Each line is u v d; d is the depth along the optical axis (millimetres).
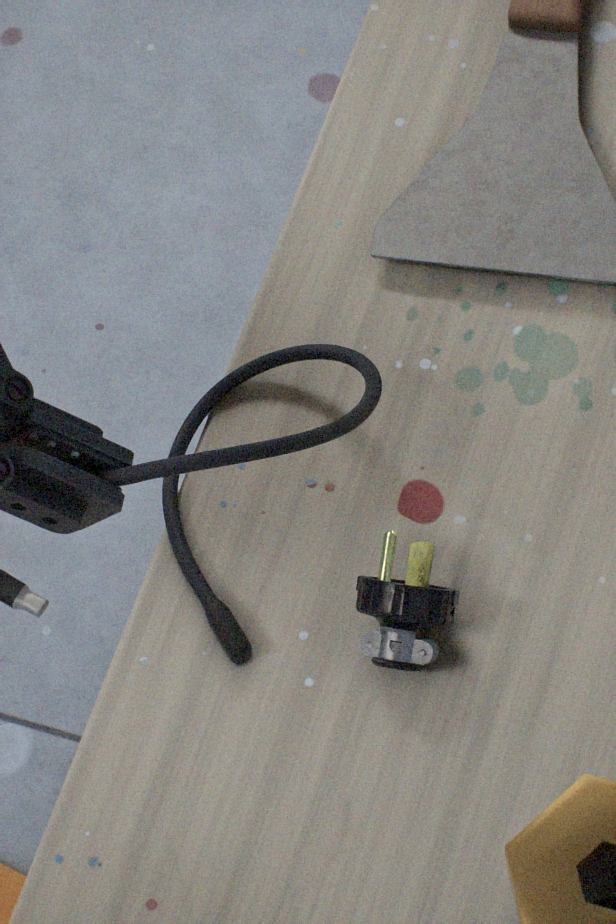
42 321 2046
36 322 2046
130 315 2040
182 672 923
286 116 2110
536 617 919
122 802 903
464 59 1030
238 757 907
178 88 2134
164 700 919
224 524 948
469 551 933
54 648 1917
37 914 888
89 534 1957
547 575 926
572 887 735
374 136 1018
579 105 1015
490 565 930
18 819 1860
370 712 909
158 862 892
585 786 748
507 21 1036
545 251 975
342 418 878
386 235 985
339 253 995
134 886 889
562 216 981
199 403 967
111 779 908
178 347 2023
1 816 1862
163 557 945
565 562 927
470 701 907
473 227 982
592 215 980
